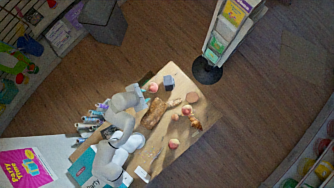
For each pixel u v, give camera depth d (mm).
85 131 2121
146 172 1453
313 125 2079
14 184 817
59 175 1247
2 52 1972
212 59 1751
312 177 1558
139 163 1466
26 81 2390
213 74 2369
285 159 2100
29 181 935
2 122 2414
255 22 1080
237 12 954
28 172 982
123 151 1118
